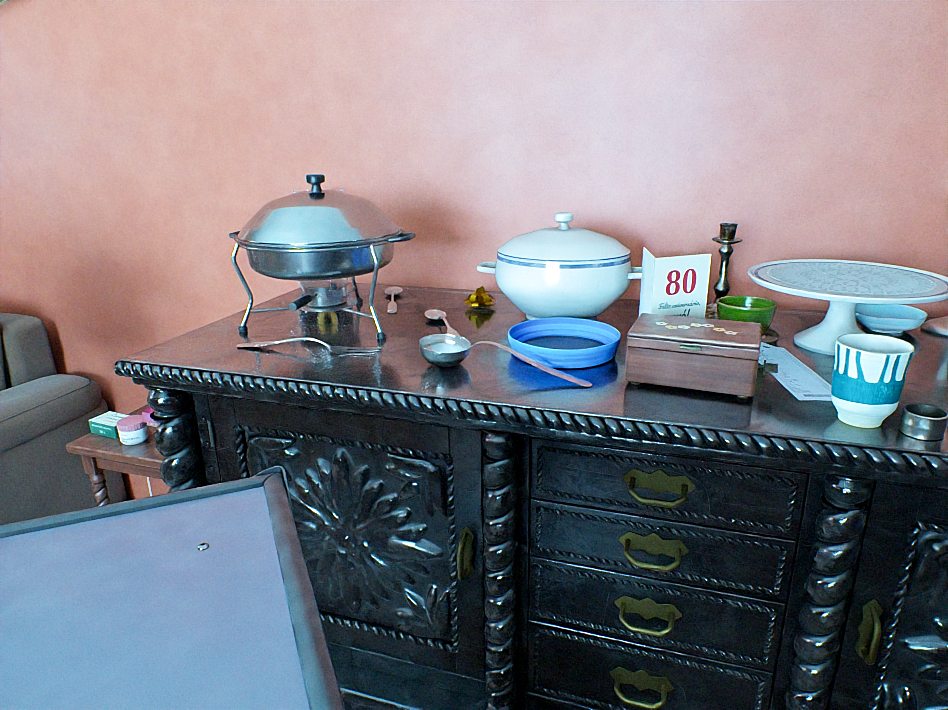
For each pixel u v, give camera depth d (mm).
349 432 1059
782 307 1380
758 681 955
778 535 880
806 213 1311
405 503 1079
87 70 1756
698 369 883
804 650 872
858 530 798
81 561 418
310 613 361
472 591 1080
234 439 1145
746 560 906
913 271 1087
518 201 1491
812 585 846
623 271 1173
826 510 821
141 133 1764
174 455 1156
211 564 412
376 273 1132
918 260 1274
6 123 1904
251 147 1669
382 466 1070
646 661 1012
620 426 829
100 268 1963
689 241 1399
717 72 1284
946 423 750
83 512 464
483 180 1502
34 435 1849
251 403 1107
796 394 888
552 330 1152
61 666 335
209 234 1796
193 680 325
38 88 1828
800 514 861
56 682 325
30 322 2009
